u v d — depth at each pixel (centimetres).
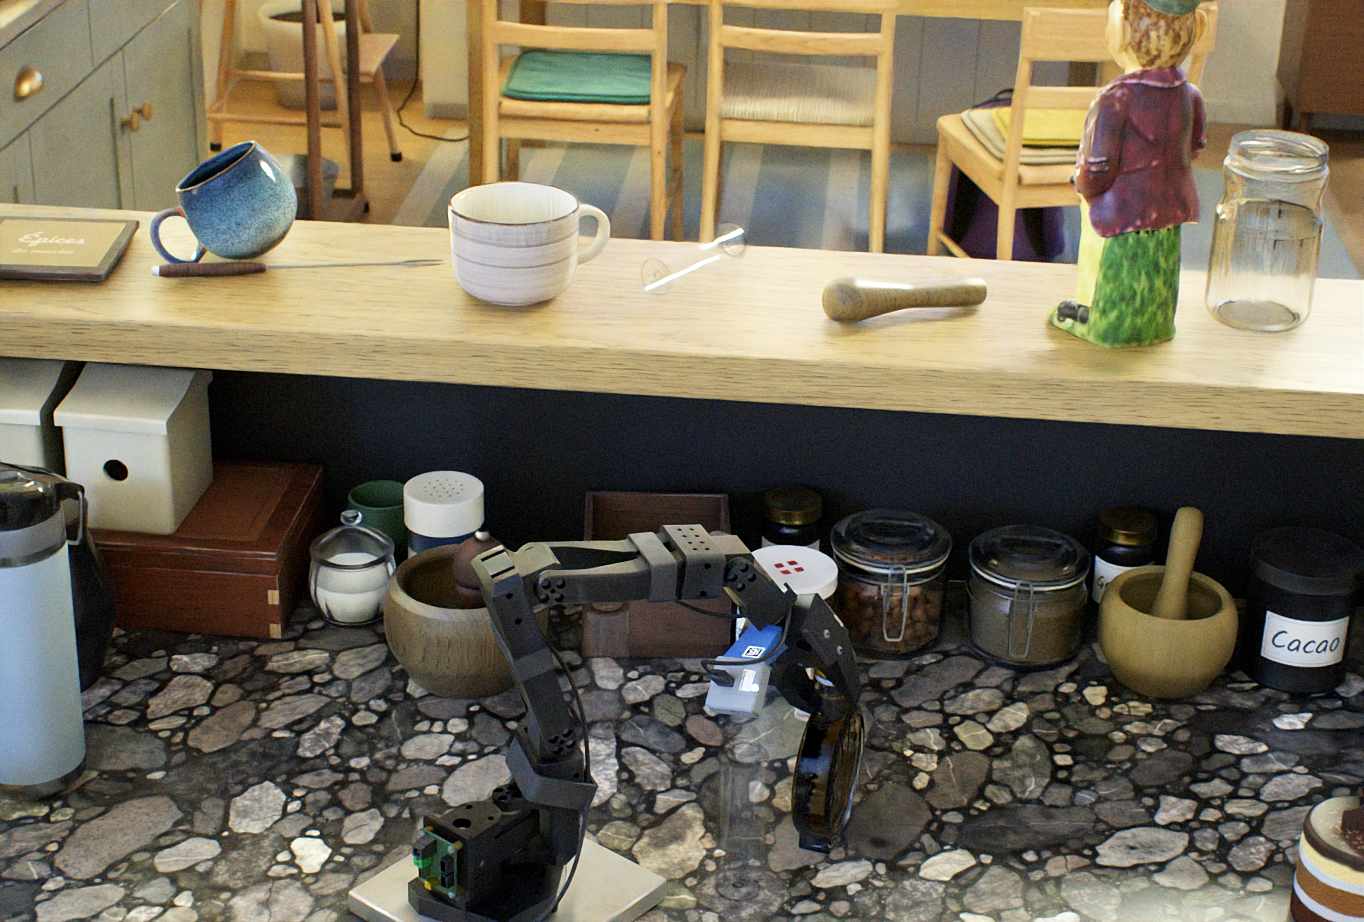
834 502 206.9
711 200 501.6
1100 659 197.2
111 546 193.2
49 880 164.0
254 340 187.7
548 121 493.7
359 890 161.2
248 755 179.4
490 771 178.5
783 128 496.6
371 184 582.8
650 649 194.4
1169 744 185.2
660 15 477.8
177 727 182.7
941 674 194.0
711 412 204.2
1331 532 204.4
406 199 571.9
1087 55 445.1
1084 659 197.1
